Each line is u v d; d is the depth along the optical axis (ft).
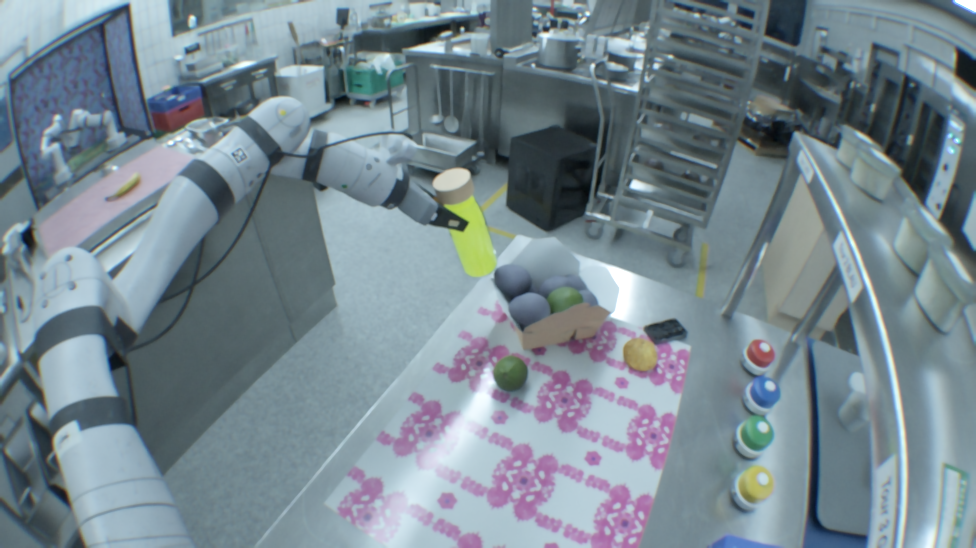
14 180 5.962
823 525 1.603
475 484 1.933
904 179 6.268
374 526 1.733
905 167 6.104
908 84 5.691
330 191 10.060
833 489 1.813
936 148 5.230
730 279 7.884
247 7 14.793
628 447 2.089
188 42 10.225
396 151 1.750
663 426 2.181
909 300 0.814
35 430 3.057
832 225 1.237
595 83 6.799
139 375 3.693
